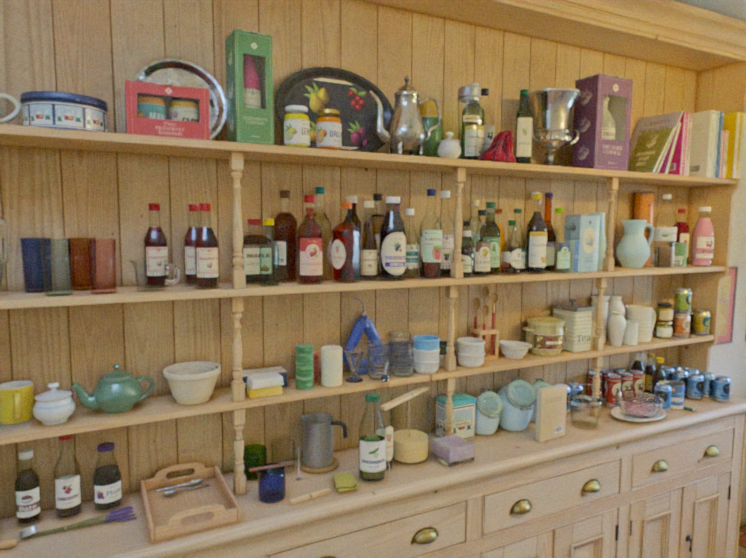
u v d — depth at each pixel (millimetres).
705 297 2686
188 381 1551
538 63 2218
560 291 2395
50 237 1498
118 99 1542
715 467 2509
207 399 1618
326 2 1791
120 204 1569
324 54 1804
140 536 1426
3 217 1447
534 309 2335
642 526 2305
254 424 1813
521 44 2171
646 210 2487
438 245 1852
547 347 2193
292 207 1803
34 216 1477
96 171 1534
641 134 2440
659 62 2526
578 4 1956
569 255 2142
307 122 1604
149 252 1551
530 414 2156
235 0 1660
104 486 1533
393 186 1968
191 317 1688
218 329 1729
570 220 2202
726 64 2556
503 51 2136
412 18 1942
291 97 1746
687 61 2510
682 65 2572
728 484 2570
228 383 1760
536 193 2212
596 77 2097
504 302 2256
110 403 1475
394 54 1920
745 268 3052
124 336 1608
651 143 2365
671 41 2228
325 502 1603
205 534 1438
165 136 1424
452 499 1825
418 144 1787
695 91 2682
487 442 2054
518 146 1980
